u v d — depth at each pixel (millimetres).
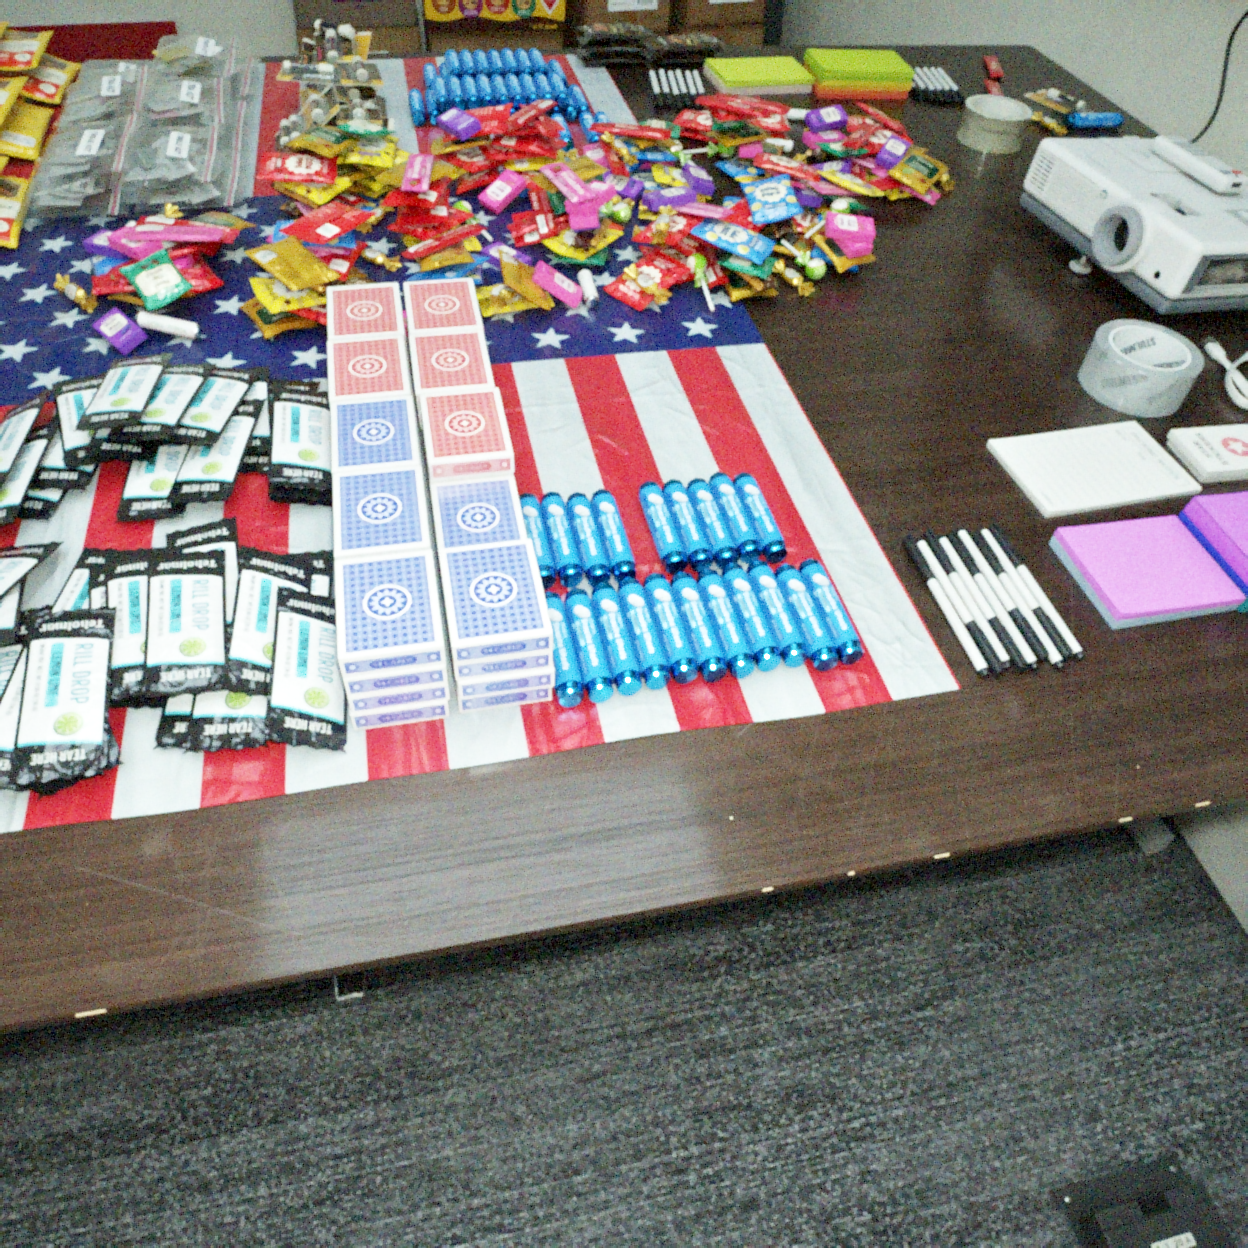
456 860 596
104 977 535
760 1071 1386
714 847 611
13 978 531
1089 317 1089
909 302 1088
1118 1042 1437
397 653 608
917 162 1254
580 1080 1365
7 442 810
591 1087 1359
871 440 908
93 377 884
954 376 990
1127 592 763
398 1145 1295
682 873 598
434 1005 1425
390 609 630
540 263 1021
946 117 1485
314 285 937
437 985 1445
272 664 659
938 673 718
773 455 884
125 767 626
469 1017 1416
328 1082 1344
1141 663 736
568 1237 1233
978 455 902
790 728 677
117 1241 1199
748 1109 1350
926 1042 1425
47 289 1013
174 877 577
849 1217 1264
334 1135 1298
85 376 884
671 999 1450
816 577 751
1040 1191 1295
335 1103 1326
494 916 572
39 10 2477
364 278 1024
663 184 1235
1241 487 892
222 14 2580
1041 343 1045
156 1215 1222
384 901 575
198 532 747
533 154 1191
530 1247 1223
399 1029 1398
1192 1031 1453
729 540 775
